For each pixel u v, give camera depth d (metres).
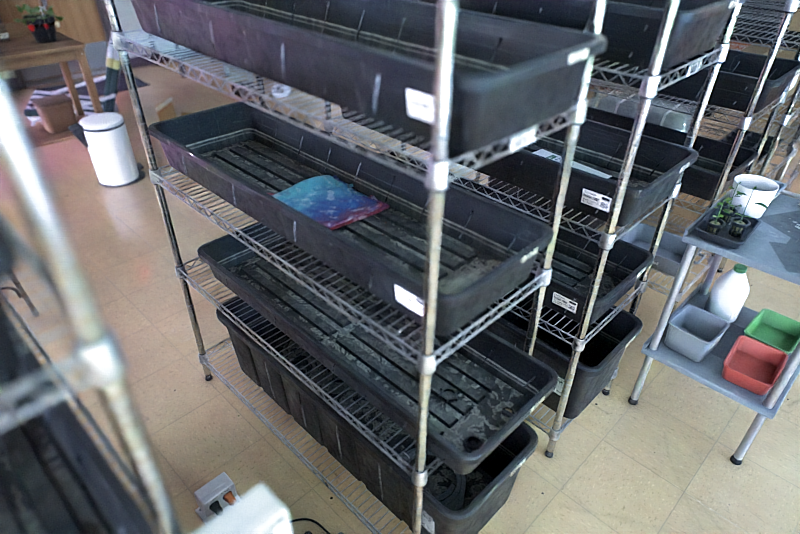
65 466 0.890
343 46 0.958
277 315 1.623
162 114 4.077
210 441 2.091
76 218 3.436
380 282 1.211
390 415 1.434
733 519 1.863
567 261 2.047
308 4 1.531
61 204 3.579
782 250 1.740
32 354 0.914
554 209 1.261
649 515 1.869
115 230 3.326
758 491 1.949
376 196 1.639
